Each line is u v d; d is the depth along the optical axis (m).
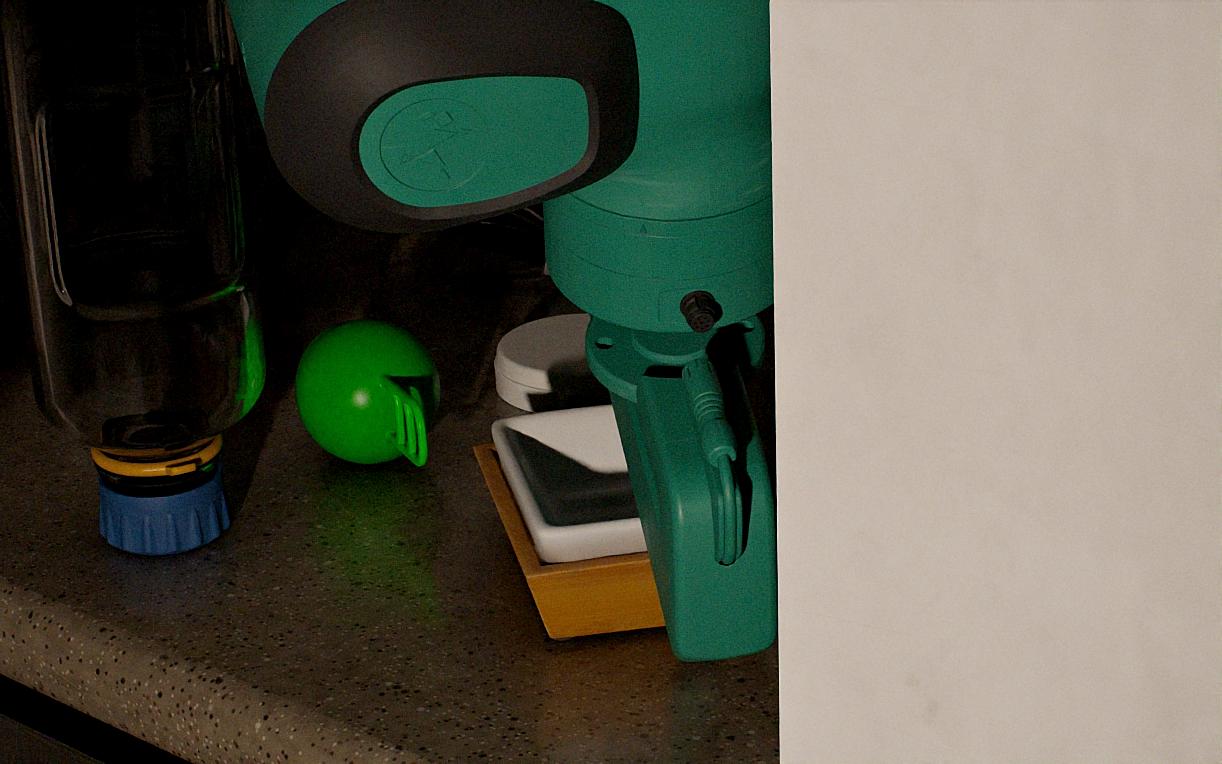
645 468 0.919
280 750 0.951
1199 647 0.340
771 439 1.164
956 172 0.341
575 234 0.867
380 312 1.324
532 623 1.012
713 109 0.822
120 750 1.058
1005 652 0.361
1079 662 0.353
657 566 0.910
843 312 0.361
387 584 1.047
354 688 0.970
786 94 0.355
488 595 1.035
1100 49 0.322
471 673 0.977
